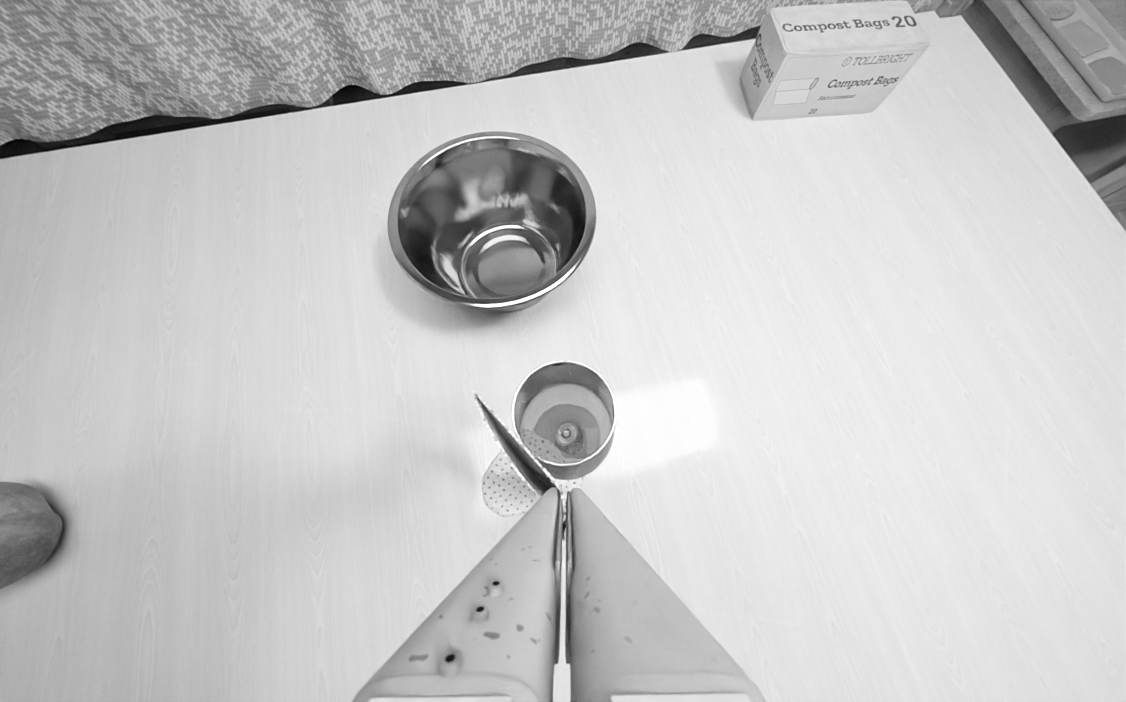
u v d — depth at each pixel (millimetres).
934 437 379
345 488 351
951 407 388
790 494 359
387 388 379
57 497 342
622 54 581
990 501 362
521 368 388
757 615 330
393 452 361
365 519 344
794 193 461
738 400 385
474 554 338
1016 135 497
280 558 333
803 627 328
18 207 427
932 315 418
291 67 436
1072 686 320
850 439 376
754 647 323
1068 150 1333
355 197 443
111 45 391
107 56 400
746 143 482
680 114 493
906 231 449
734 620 328
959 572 344
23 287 400
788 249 438
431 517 345
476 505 349
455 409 374
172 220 428
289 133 467
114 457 353
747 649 322
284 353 386
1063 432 384
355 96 1665
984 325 416
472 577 63
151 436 360
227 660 310
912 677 319
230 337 390
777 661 320
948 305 422
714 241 438
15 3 354
